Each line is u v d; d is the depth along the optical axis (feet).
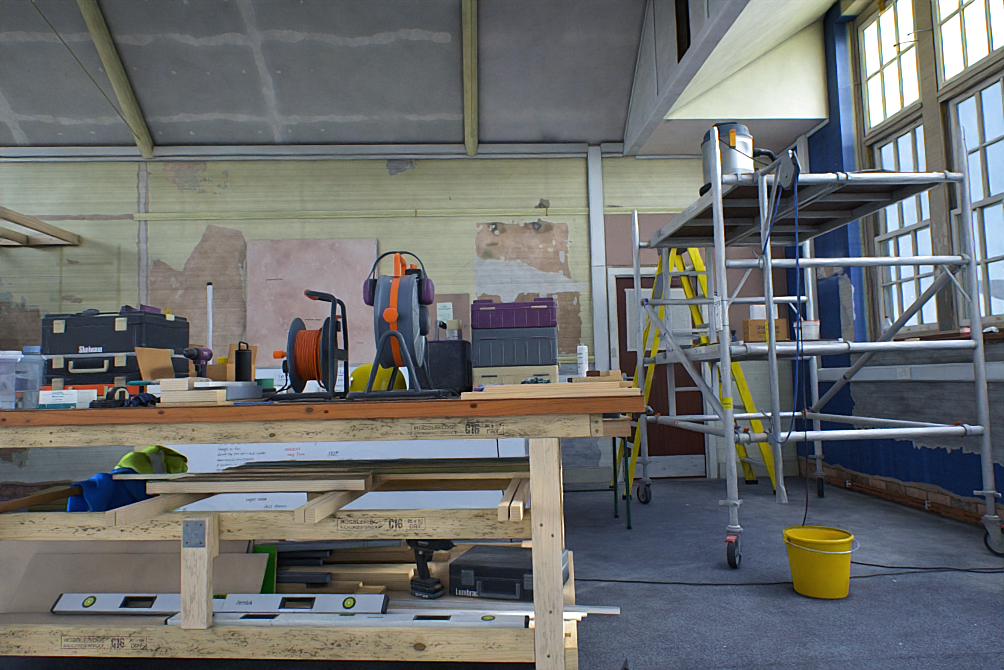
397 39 18.499
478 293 20.692
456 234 20.797
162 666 7.731
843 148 17.964
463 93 19.749
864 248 17.780
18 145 20.167
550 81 19.628
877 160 17.604
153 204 20.359
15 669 7.758
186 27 17.959
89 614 7.425
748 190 12.872
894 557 11.421
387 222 20.708
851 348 11.436
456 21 18.235
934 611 8.825
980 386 11.570
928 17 15.226
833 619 8.637
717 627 8.469
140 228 20.283
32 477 19.560
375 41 18.506
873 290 17.518
